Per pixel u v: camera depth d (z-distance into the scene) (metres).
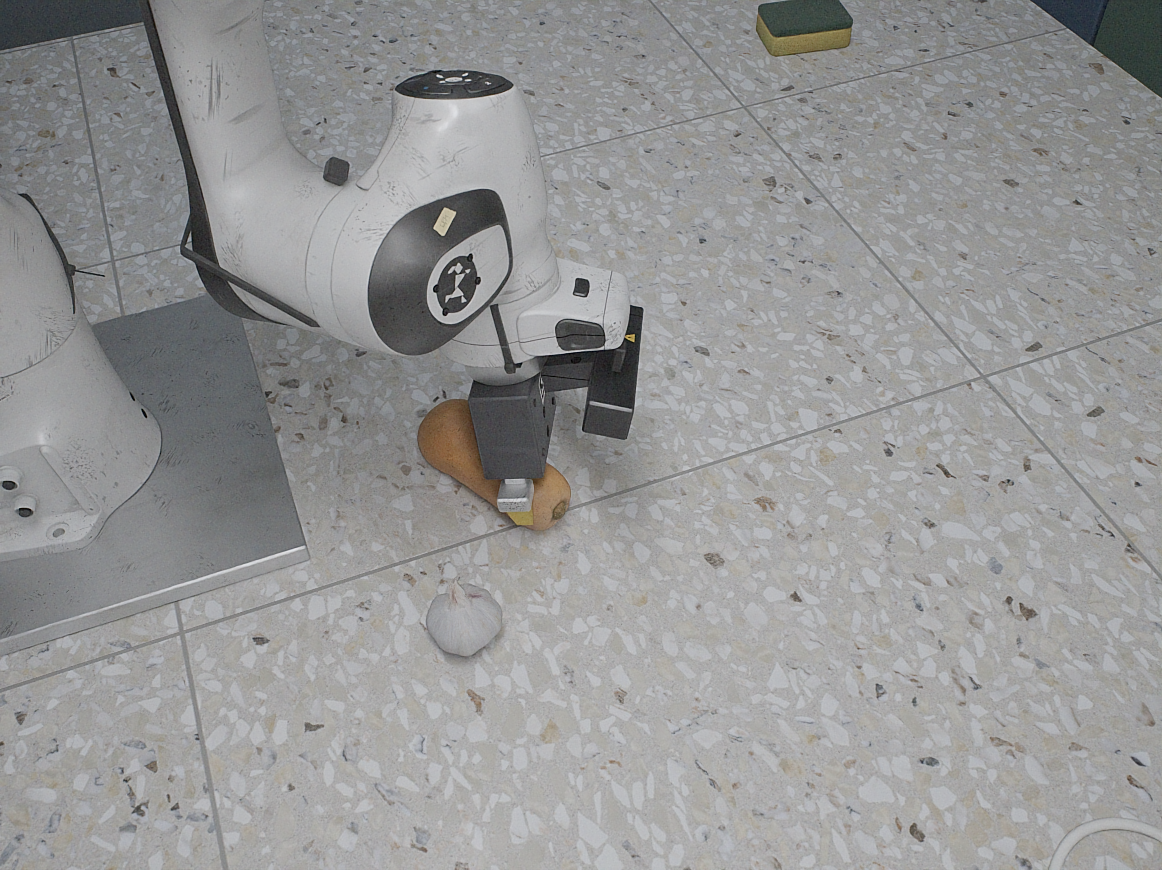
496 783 0.737
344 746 0.757
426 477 0.908
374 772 0.744
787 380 0.970
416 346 0.647
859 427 0.933
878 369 0.977
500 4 1.406
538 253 0.724
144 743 0.761
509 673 0.790
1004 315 1.018
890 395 0.956
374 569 0.851
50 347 0.780
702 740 0.754
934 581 0.833
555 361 0.786
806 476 0.900
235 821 0.724
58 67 1.332
